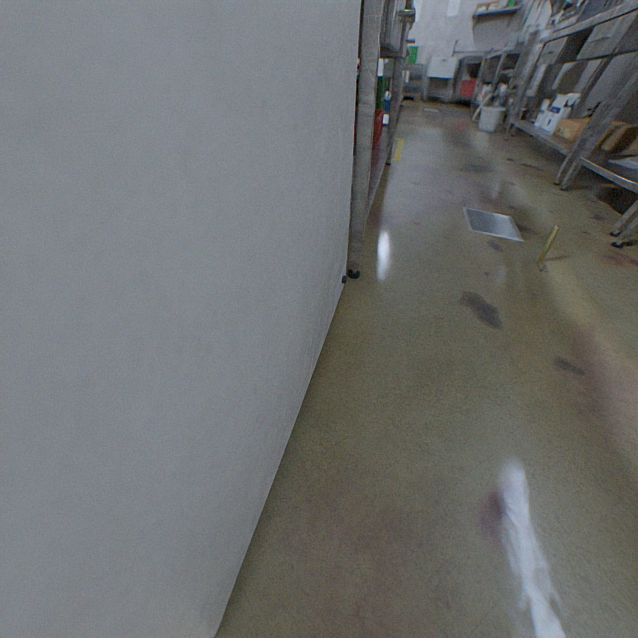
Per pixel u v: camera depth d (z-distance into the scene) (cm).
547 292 93.2
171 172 14.3
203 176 17.0
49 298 9.5
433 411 64.3
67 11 8.3
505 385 67.7
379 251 111.9
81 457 11.8
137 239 13.3
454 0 473.5
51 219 9.0
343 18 36.3
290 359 46.2
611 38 151.4
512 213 140.5
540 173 197.7
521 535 44.7
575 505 47.5
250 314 28.5
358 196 79.2
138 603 17.4
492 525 46.2
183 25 12.2
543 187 173.9
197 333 20.2
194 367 20.6
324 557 44.5
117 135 10.6
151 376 16.1
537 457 54.2
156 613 19.7
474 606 38.8
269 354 36.1
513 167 206.0
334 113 42.3
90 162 9.8
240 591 41.0
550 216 139.7
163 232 14.9
